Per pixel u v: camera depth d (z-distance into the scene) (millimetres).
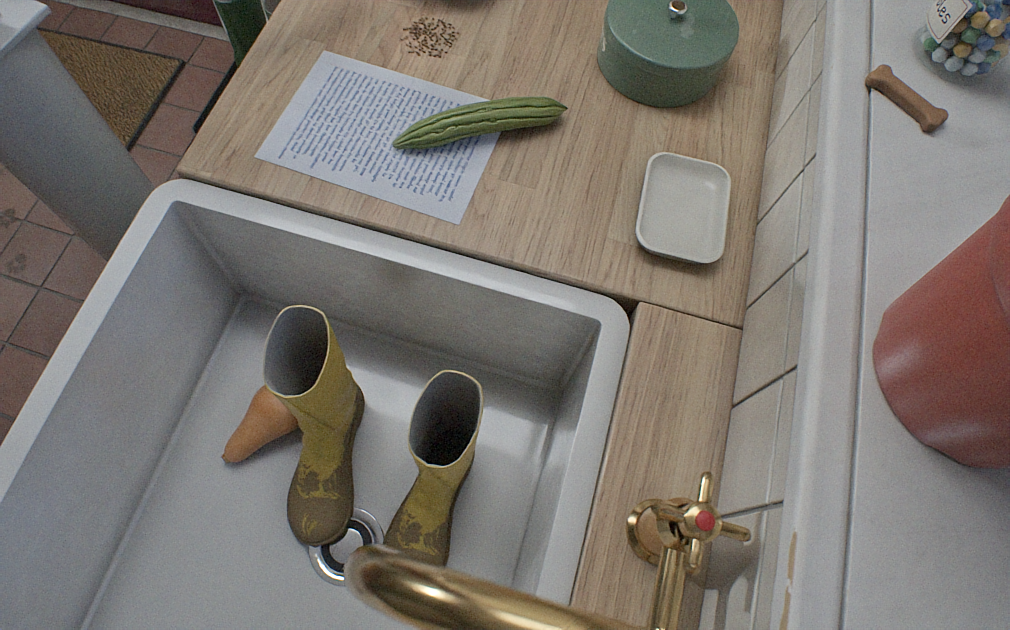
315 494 736
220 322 839
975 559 345
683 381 592
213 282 793
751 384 547
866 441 371
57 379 579
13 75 770
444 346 830
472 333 759
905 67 500
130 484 728
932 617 332
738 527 433
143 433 728
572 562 532
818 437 371
